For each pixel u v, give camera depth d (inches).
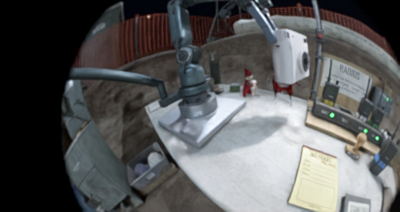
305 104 16.52
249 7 4.03
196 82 11.06
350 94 10.14
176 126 11.34
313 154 7.25
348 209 2.07
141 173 25.86
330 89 9.07
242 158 8.20
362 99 5.97
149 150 35.18
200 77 11.17
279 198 5.14
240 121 12.72
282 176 6.46
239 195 5.66
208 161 8.07
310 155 7.23
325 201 3.74
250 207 4.92
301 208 4.17
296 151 8.18
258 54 38.71
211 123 11.36
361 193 2.42
